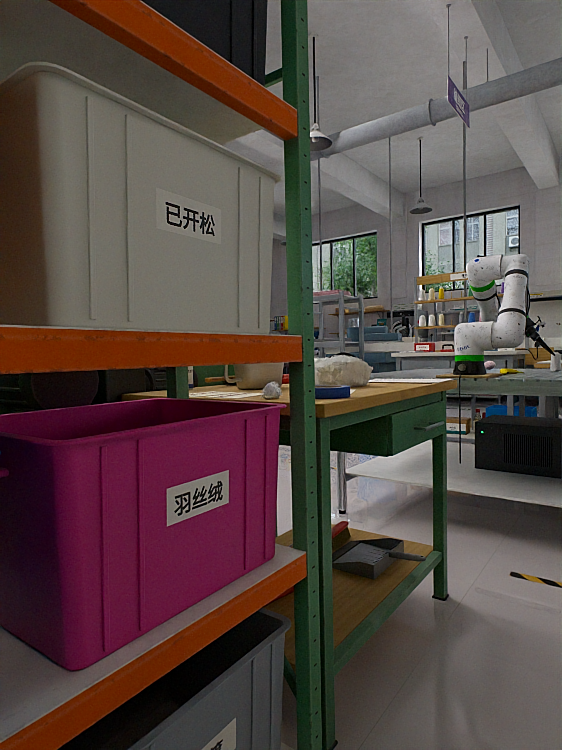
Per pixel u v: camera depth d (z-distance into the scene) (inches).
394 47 195.05
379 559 66.02
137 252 25.27
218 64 28.62
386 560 63.29
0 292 24.91
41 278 22.48
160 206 26.31
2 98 22.98
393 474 104.55
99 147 23.19
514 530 94.79
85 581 23.02
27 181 22.39
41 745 20.44
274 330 441.02
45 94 21.23
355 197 326.58
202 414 40.42
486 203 340.14
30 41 26.37
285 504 114.62
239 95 30.15
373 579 60.41
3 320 25.01
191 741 28.49
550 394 80.29
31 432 34.39
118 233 24.28
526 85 159.90
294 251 36.08
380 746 43.45
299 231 35.72
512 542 88.89
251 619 38.43
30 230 22.64
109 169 23.69
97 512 23.35
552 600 68.04
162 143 26.23
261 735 34.28
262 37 33.43
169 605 27.45
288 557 35.83
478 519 101.44
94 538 23.29
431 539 91.19
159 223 26.31
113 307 24.27
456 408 300.10
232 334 29.85
